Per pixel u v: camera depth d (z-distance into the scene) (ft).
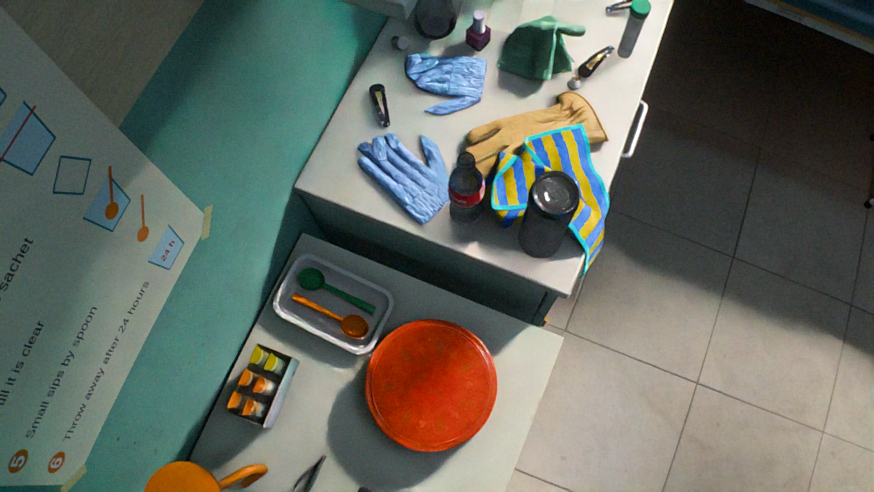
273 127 2.774
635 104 3.329
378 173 3.178
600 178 3.157
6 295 1.585
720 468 5.308
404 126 3.302
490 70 3.410
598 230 3.090
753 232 6.034
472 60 3.396
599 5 3.553
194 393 2.977
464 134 3.280
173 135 2.091
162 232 2.238
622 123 3.291
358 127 3.305
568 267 3.034
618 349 5.682
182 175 2.235
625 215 6.122
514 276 3.060
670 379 5.581
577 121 3.215
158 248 2.250
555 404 5.531
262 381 2.928
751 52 6.746
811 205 6.121
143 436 2.622
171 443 2.913
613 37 3.476
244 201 2.777
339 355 3.273
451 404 3.027
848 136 6.385
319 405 3.189
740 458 5.331
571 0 3.567
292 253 3.462
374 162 3.217
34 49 1.387
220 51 2.162
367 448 3.115
